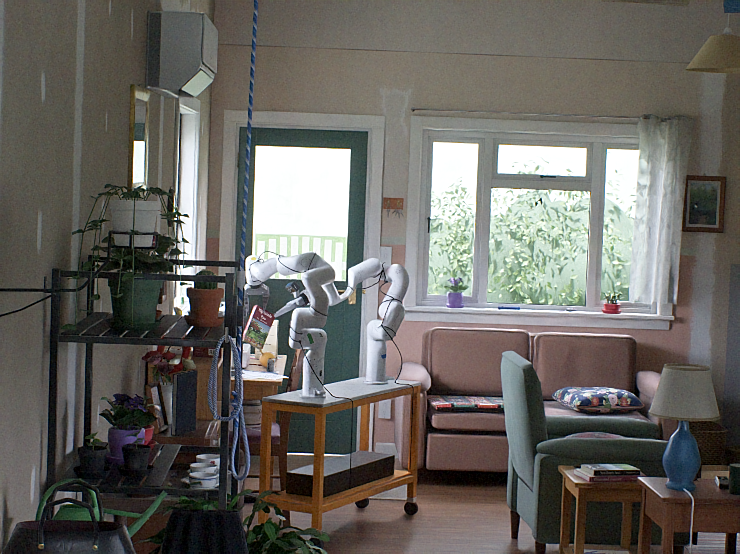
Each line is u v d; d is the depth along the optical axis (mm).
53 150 4208
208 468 5337
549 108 10144
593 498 6896
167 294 7586
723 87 10162
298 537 4497
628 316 10185
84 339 4152
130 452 4295
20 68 3707
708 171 10192
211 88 10045
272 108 10103
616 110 10155
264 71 10088
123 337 4163
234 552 4116
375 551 7714
